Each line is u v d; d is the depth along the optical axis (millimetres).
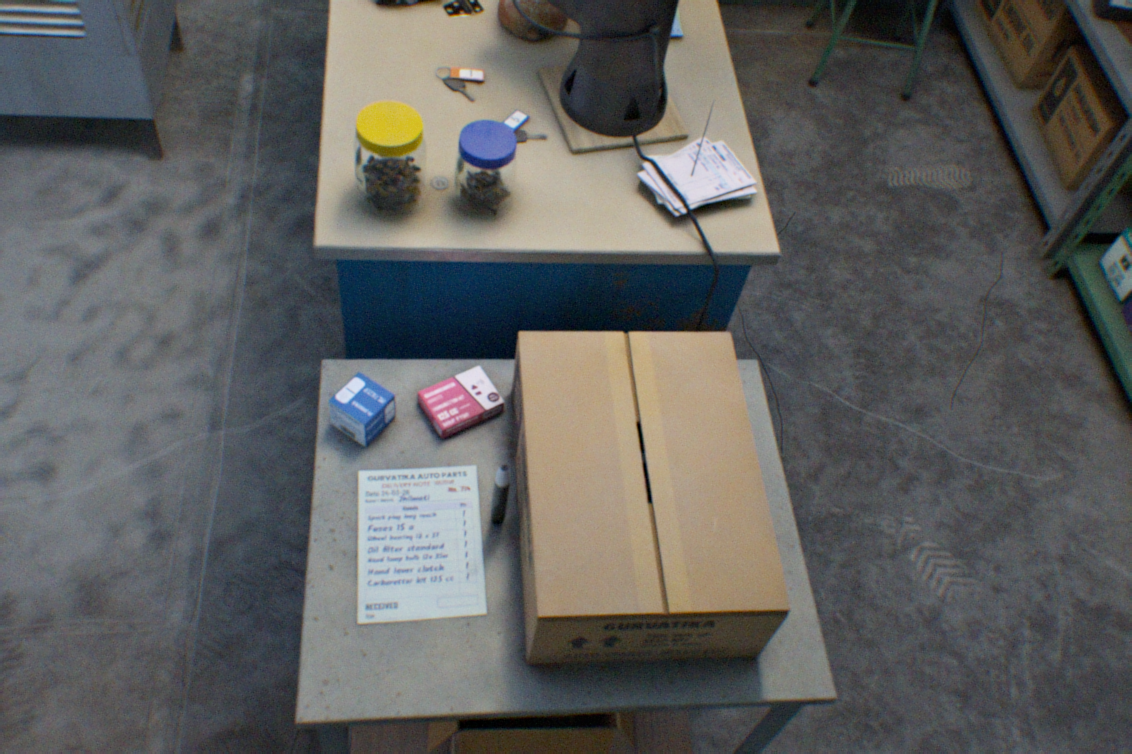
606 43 1327
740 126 1475
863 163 2802
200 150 2568
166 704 1815
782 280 2530
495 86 1468
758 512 1141
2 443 2062
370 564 1195
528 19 1347
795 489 2192
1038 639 2057
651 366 1240
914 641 2026
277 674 1860
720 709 1908
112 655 1850
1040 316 2549
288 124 2653
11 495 2002
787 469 2219
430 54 1491
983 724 1946
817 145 2824
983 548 2160
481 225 1314
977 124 2943
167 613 1906
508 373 1370
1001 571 2134
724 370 1249
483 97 1452
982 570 2131
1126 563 2177
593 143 1409
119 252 2361
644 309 1450
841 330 2458
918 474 2248
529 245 1304
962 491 2235
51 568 1929
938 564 2128
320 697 1107
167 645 1873
